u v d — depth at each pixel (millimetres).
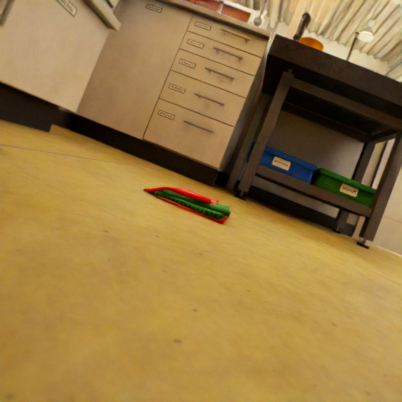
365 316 308
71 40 829
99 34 938
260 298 246
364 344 230
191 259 278
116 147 1591
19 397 83
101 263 195
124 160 1057
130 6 1535
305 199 2094
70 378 98
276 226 863
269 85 1870
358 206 1480
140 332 140
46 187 319
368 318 304
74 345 114
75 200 316
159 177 946
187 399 109
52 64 795
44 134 848
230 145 1660
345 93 1538
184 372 124
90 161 672
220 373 132
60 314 128
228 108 1508
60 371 99
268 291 272
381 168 2064
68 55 841
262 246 478
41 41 728
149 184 685
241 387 128
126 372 111
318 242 874
